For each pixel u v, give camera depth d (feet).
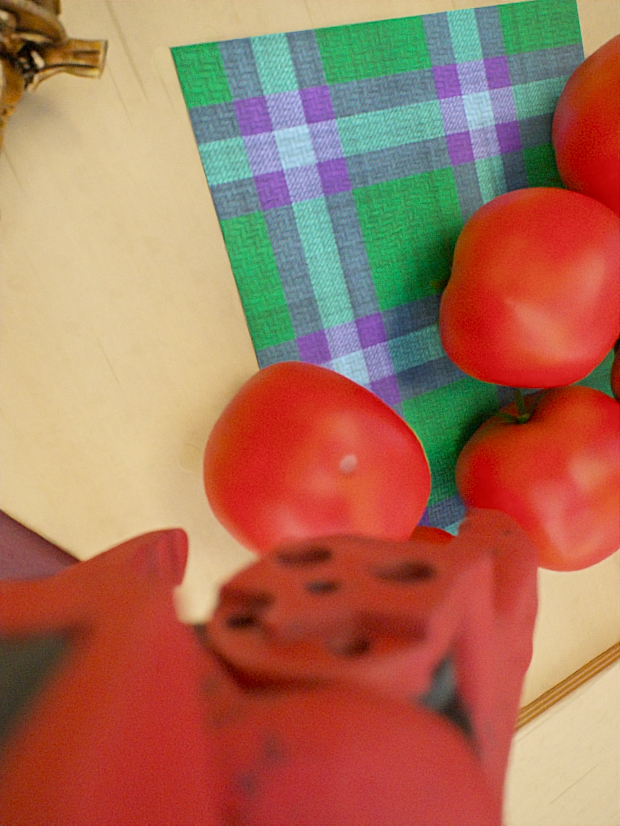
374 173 0.718
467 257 0.651
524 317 0.611
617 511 0.658
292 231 0.686
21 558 0.611
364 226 0.719
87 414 0.625
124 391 0.637
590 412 0.678
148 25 0.613
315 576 0.185
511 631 0.258
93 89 0.599
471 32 0.750
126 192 0.619
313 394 0.537
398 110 0.722
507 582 0.283
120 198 0.618
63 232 0.601
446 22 0.735
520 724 0.868
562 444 0.657
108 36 0.600
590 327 0.607
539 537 0.667
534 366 0.637
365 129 0.708
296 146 0.679
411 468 0.558
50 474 0.617
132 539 0.399
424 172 0.743
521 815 0.873
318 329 0.709
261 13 0.654
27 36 0.490
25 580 0.219
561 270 0.602
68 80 0.590
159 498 0.662
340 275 0.714
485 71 0.763
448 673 0.165
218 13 0.637
